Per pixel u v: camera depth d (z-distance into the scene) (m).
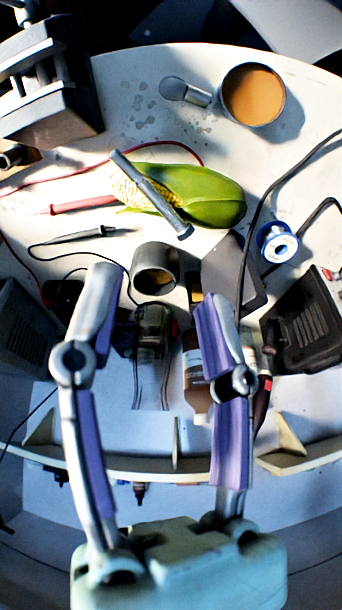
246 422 0.053
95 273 0.059
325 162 0.136
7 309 0.270
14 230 0.205
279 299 0.360
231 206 0.154
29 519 0.266
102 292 0.056
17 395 0.421
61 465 0.270
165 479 0.263
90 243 0.247
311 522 0.256
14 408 0.398
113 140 0.134
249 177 0.170
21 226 0.202
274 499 0.317
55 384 0.501
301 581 0.109
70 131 0.095
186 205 0.149
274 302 0.388
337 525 0.210
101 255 0.267
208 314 0.079
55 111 0.064
